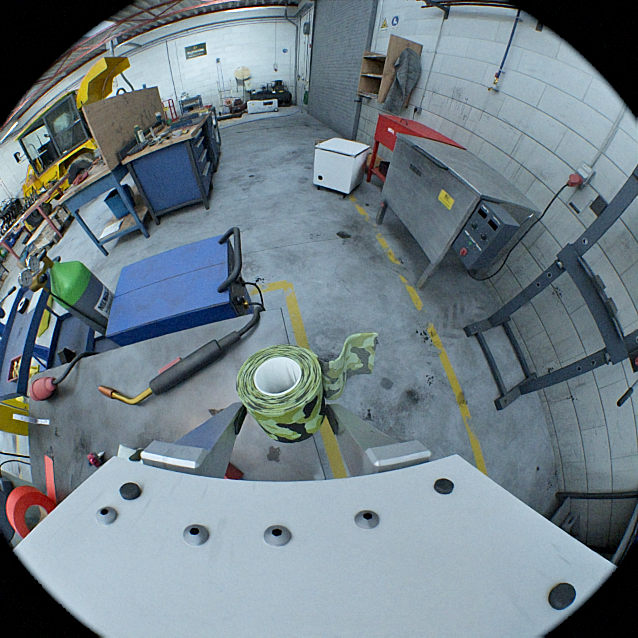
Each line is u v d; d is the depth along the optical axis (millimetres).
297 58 3588
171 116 4294
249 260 1575
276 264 1569
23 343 336
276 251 1629
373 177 2368
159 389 314
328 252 1656
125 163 1034
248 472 295
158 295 620
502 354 1369
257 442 319
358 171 1869
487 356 1311
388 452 70
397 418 1146
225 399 345
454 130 1274
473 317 1496
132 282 640
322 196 2037
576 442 786
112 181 1009
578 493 596
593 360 592
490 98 742
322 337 1337
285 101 5025
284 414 114
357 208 1974
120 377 335
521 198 896
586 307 750
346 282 1534
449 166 859
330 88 2801
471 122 1060
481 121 967
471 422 1138
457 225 977
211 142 1926
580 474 662
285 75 4293
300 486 51
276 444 320
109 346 1049
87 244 1683
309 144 2872
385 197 1557
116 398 300
